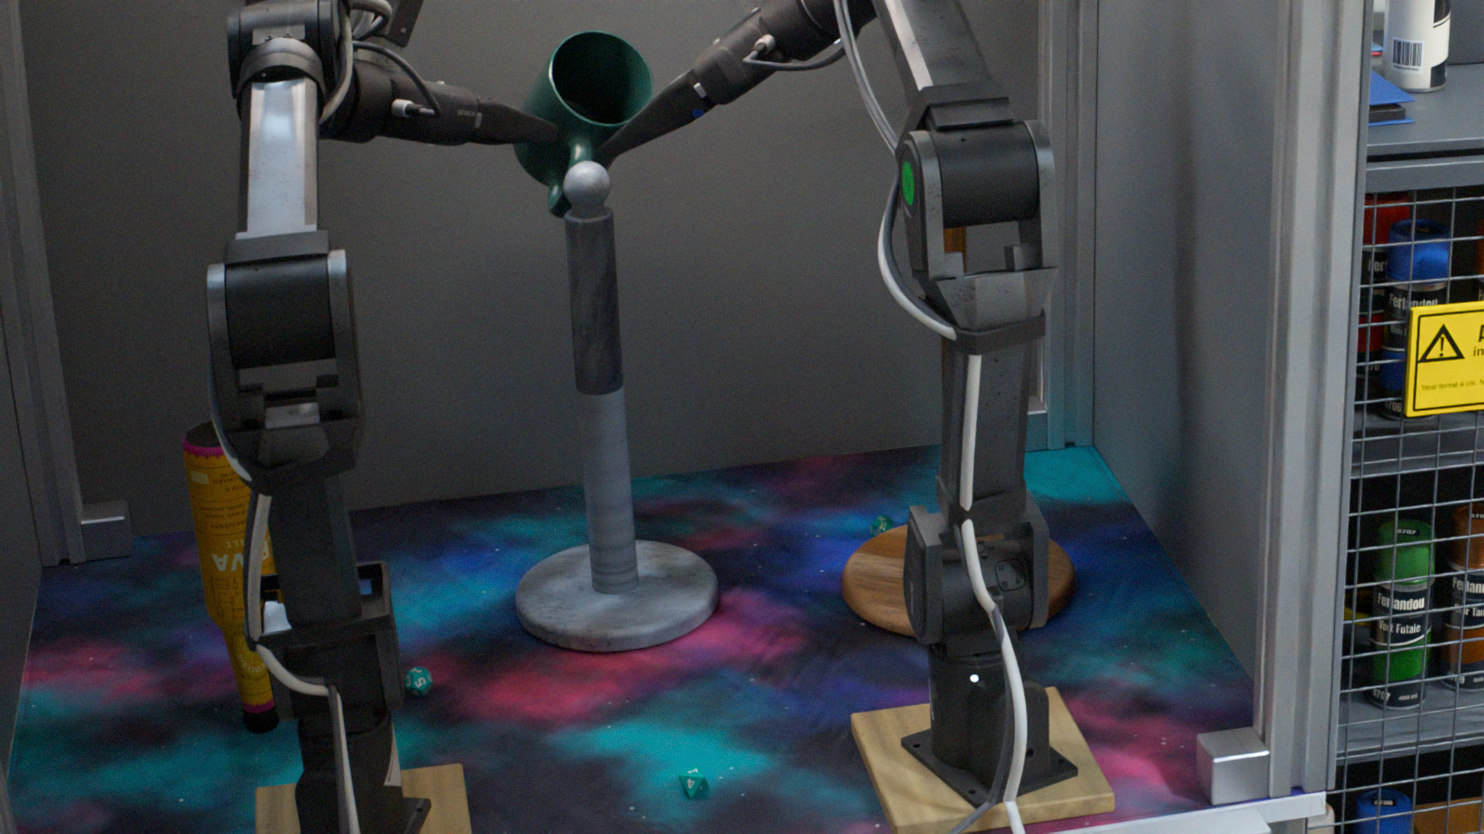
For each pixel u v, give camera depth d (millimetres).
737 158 2086
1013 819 1683
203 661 1856
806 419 2202
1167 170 1964
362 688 1567
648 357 2130
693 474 2180
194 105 1908
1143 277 2057
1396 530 2656
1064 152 2138
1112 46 2070
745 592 1996
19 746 1728
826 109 2095
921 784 1732
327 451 1407
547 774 1746
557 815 1701
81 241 1917
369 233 2003
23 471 1927
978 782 1728
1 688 1715
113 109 1885
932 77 1593
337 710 1539
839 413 2210
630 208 2072
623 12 2003
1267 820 1769
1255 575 1870
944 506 1652
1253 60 1748
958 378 1578
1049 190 1573
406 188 1999
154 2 1863
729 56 1787
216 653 1868
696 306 2127
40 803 1664
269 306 1367
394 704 1584
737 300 2137
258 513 1409
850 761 1783
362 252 2007
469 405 2093
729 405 2173
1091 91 2123
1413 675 2841
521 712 1818
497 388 2095
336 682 1546
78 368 1958
